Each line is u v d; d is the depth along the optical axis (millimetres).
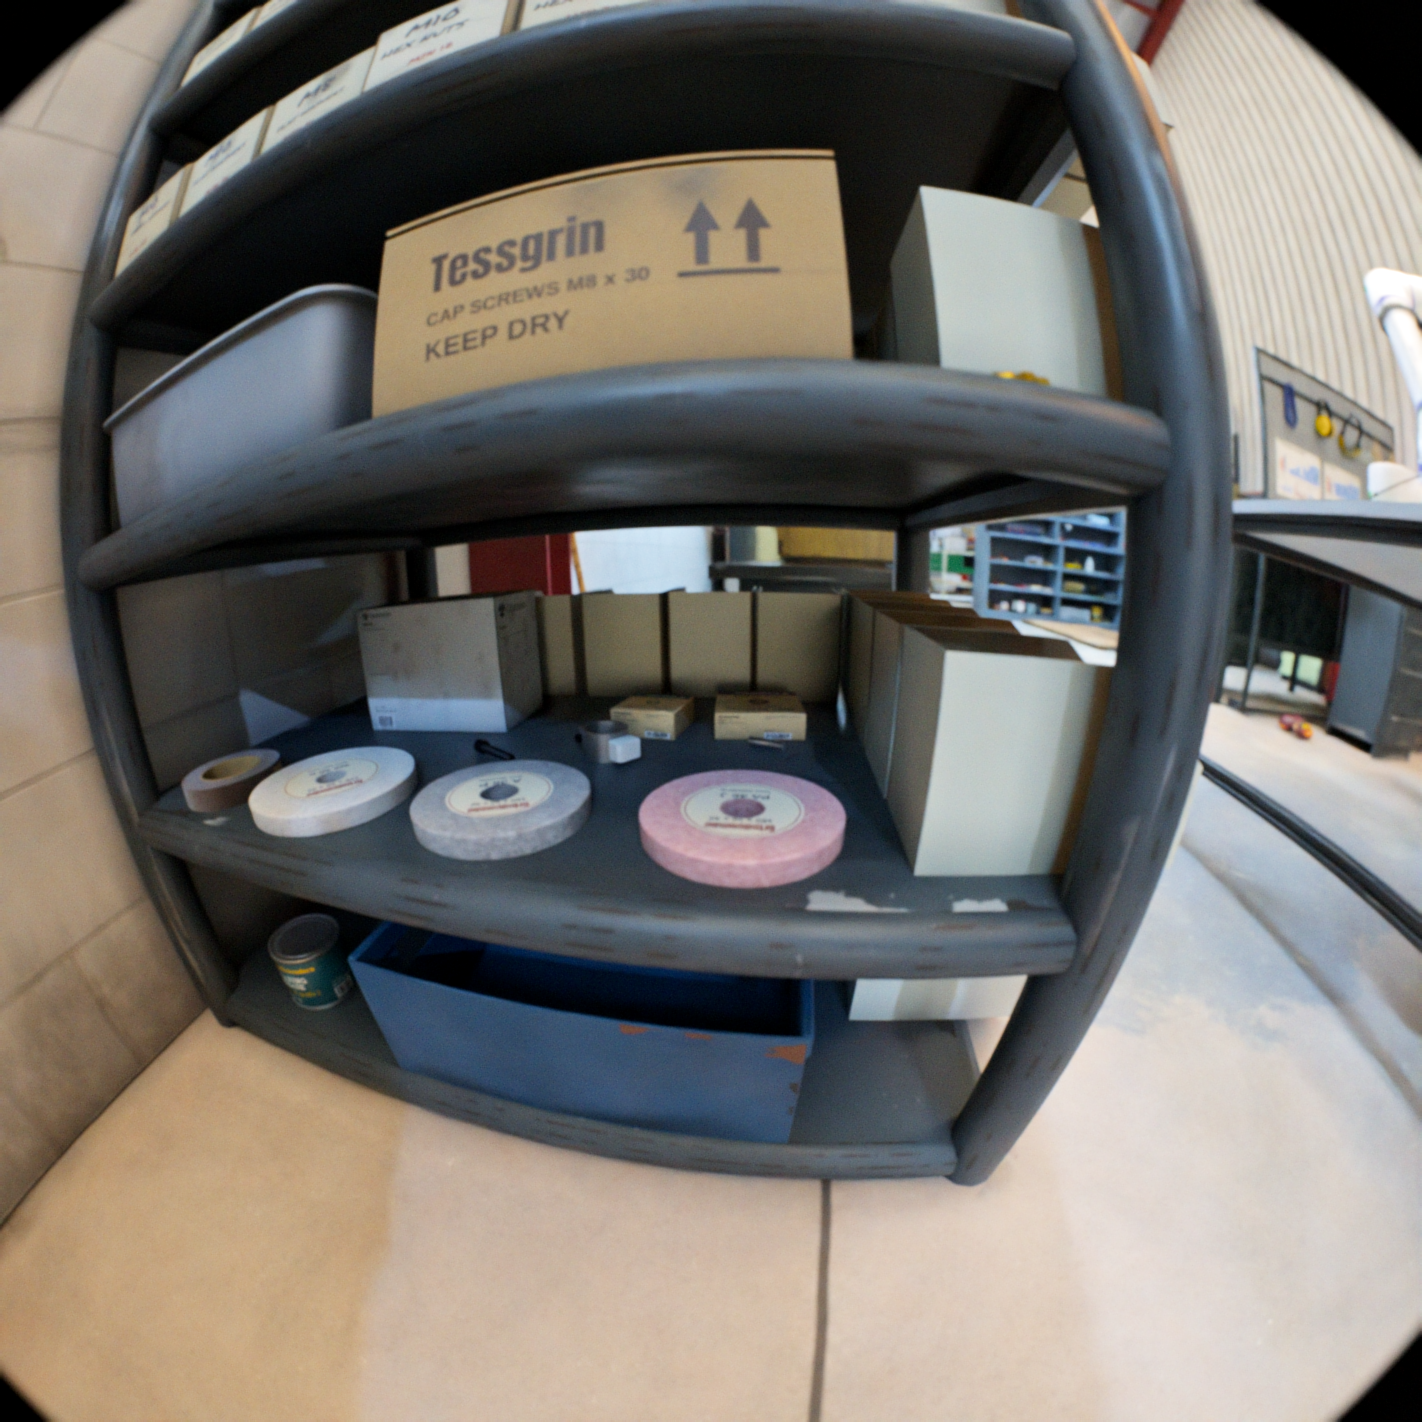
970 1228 324
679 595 737
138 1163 273
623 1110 417
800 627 723
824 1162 389
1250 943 571
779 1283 304
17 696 281
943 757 313
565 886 341
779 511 839
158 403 263
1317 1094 282
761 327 222
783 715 592
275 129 157
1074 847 289
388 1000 420
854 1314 266
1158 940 643
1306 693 2500
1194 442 165
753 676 818
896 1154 382
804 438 217
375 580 921
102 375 257
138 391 350
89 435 271
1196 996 514
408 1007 417
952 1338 225
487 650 609
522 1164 418
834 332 218
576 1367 226
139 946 434
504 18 119
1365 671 1265
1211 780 768
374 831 403
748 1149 404
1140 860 240
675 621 750
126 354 309
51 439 255
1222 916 653
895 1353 224
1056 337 214
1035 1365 177
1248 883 717
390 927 472
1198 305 133
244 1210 286
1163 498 188
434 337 242
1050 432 187
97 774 396
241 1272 222
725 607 734
